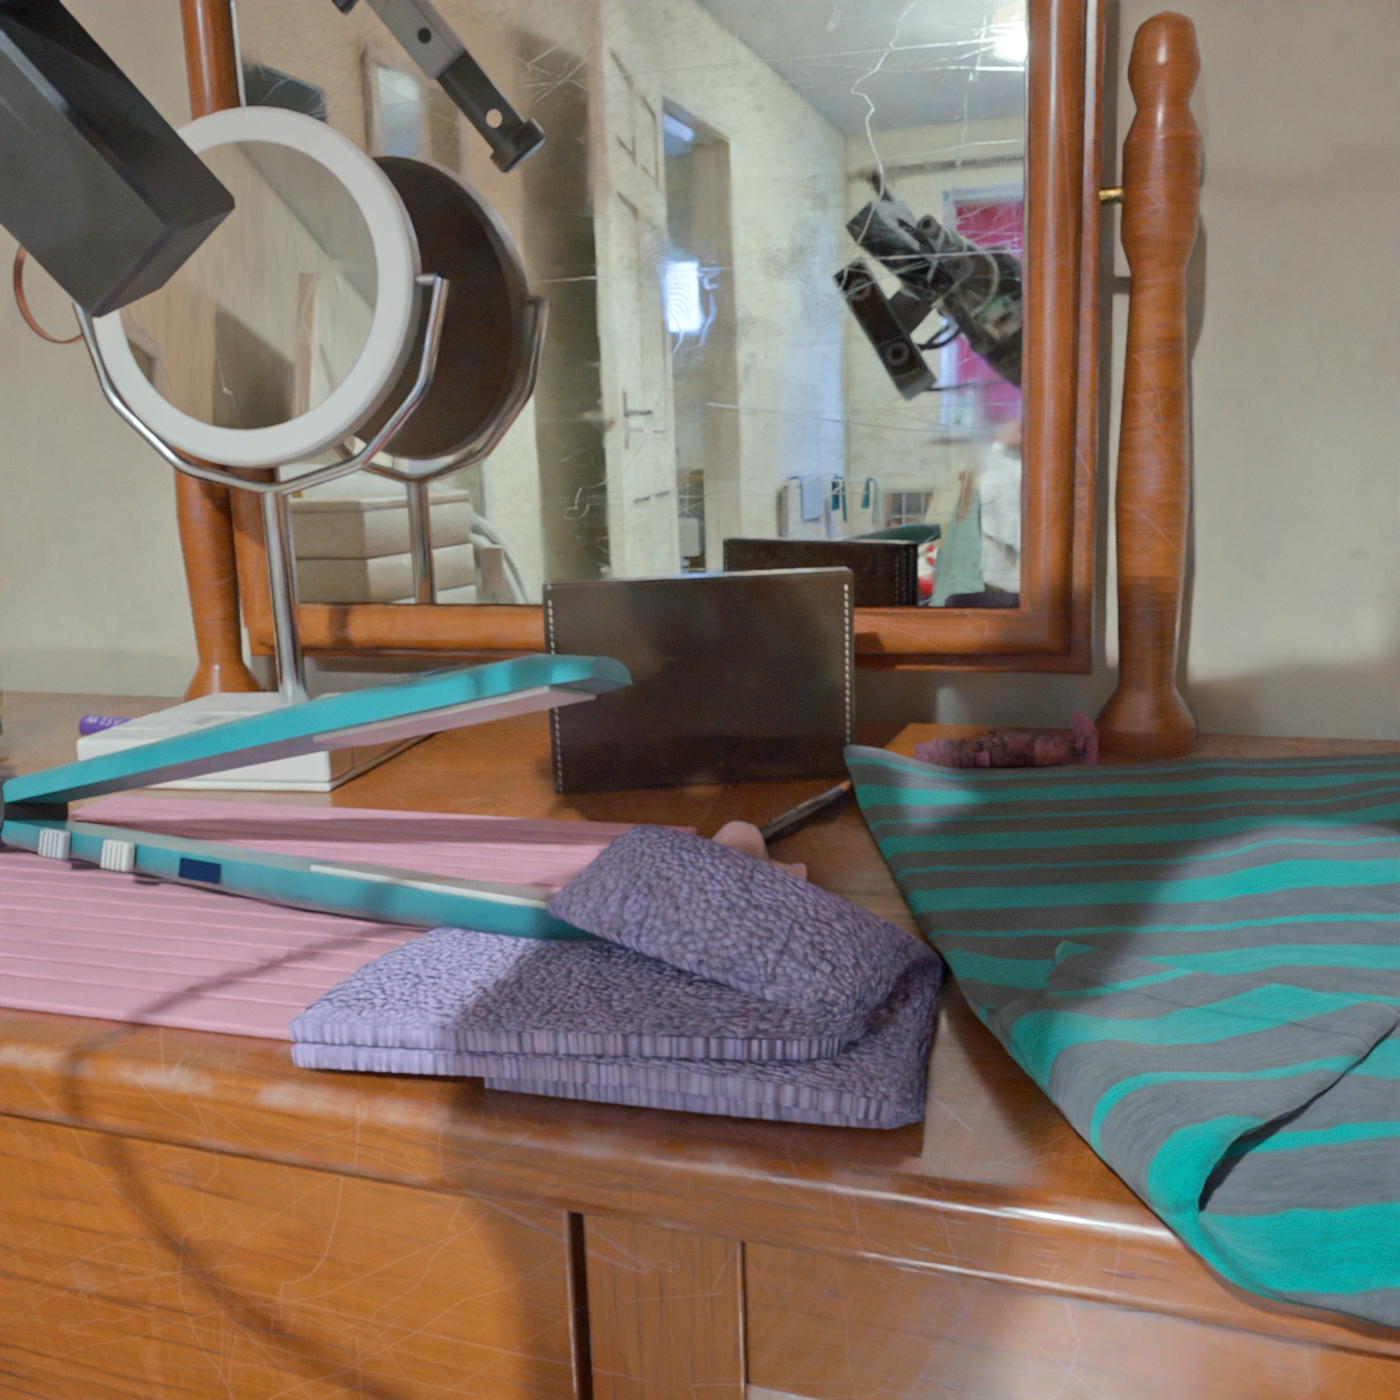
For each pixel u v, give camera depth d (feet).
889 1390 0.957
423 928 1.360
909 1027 1.074
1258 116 2.039
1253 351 2.103
